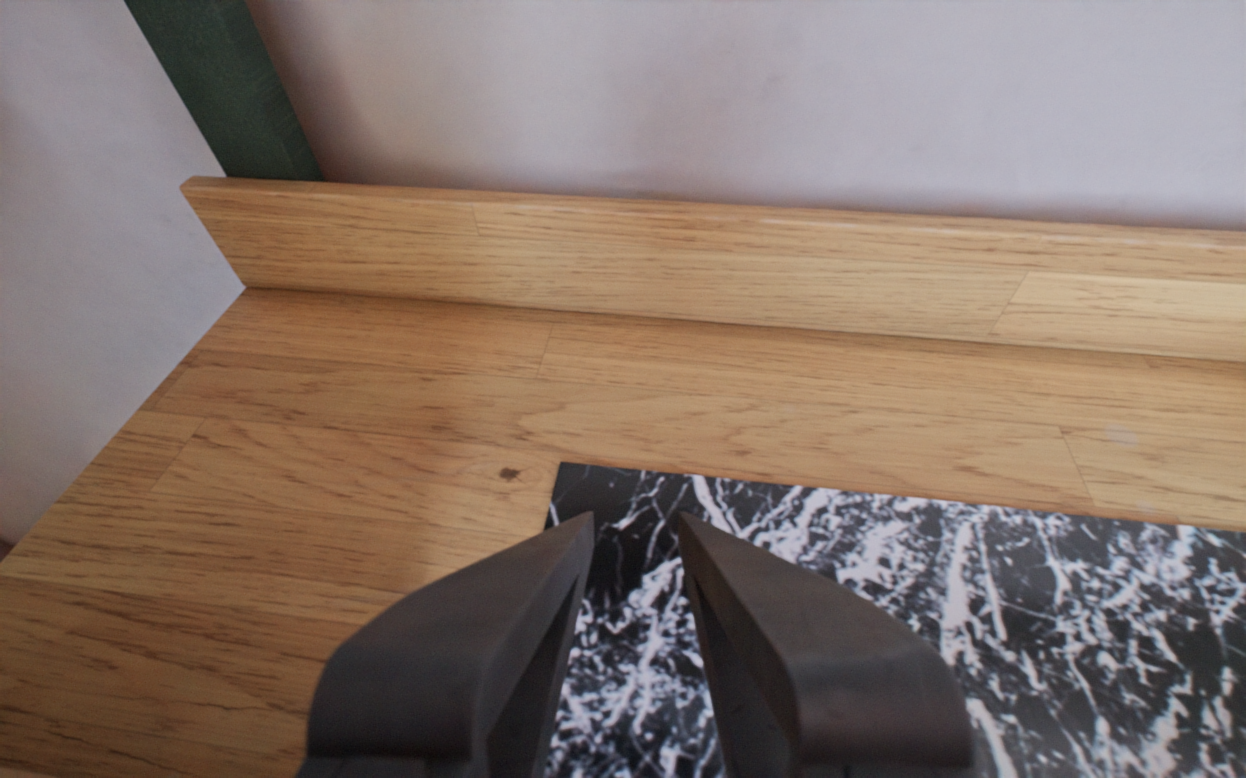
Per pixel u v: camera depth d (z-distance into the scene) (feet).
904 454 0.889
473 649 0.231
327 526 0.828
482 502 0.848
